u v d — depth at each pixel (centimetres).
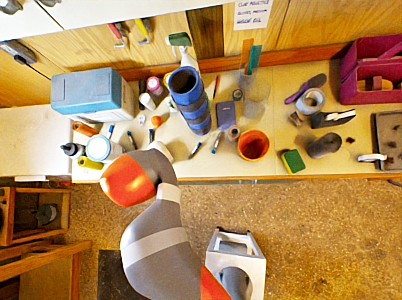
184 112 56.4
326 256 144.7
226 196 159.7
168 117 81.2
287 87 74.1
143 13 30.4
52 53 69.9
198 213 162.6
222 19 57.5
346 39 64.4
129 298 167.0
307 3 52.2
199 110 56.8
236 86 77.4
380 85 61.8
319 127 69.3
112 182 30.2
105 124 85.8
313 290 144.6
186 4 29.0
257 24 58.5
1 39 35.3
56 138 90.6
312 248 146.7
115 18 31.2
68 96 69.8
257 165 73.9
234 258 88.2
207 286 24.8
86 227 178.7
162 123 81.4
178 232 29.6
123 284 168.8
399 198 139.7
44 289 154.2
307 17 56.4
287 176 71.9
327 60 72.4
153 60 73.8
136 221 27.7
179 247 27.5
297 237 148.9
